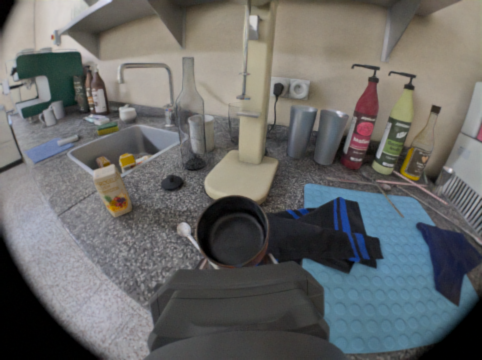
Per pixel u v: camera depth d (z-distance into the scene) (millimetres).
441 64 408
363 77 522
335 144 471
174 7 560
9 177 942
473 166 319
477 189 286
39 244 585
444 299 112
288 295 70
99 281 594
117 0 438
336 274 192
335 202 331
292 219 294
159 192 335
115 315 463
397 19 376
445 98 439
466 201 317
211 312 57
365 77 520
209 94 722
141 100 868
